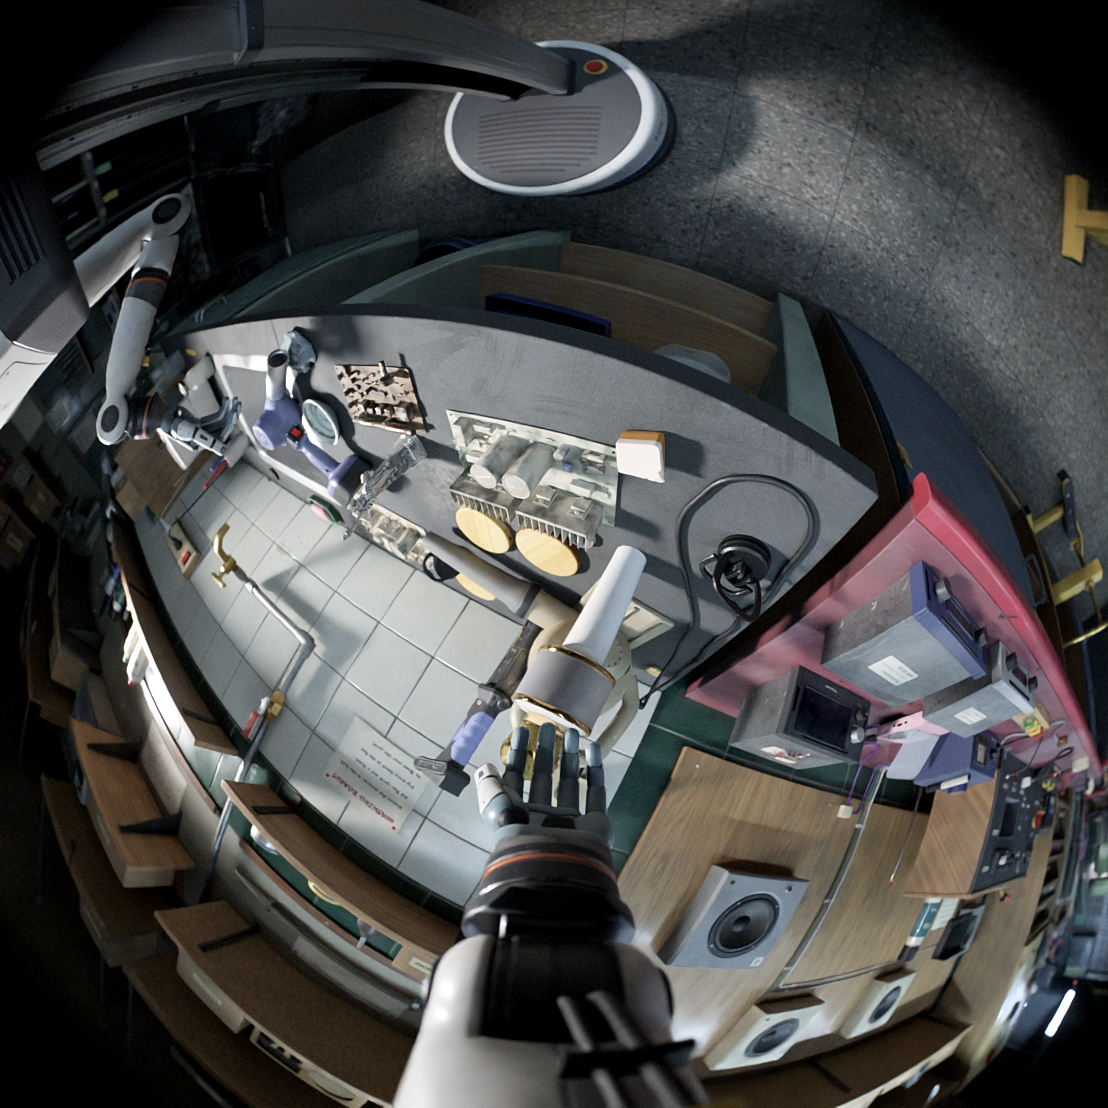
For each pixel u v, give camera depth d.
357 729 0.652
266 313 0.363
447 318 0.282
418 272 0.483
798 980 0.308
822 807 0.596
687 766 0.661
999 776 0.241
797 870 0.518
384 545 0.767
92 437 0.664
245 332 0.380
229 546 0.824
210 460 1.002
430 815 0.590
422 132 0.447
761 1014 0.236
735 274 0.691
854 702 0.441
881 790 0.613
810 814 0.591
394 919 0.376
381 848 0.534
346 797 0.577
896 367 0.477
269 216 0.665
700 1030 0.259
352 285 0.813
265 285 0.602
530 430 0.350
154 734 0.486
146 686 0.541
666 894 0.517
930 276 0.307
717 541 0.357
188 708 0.488
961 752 0.302
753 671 0.541
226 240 0.627
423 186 0.679
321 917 0.394
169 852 0.268
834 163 0.224
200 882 0.303
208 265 0.473
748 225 0.541
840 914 0.414
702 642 0.523
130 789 0.292
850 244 0.413
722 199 0.506
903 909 0.343
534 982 0.053
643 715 0.726
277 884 0.407
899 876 0.428
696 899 0.497
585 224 0.731
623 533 0.417
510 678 0.580
